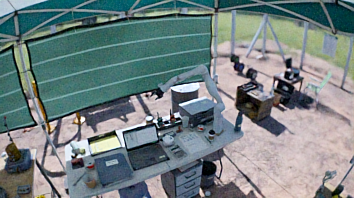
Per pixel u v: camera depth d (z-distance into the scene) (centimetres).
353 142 240.5
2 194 90.6
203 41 219.7
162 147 180.1
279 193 191.4
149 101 420.0
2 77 122.4
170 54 204.4
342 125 294.2
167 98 430.5
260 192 198.8
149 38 186.5
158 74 208.2
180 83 230.3
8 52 118.4
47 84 152.5
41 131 315.7
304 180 200.0
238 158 257.2
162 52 198.2
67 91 165.4
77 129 326.9
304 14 117.8
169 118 225.0
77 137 305.4
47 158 251.0
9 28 112.7
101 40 163.7
